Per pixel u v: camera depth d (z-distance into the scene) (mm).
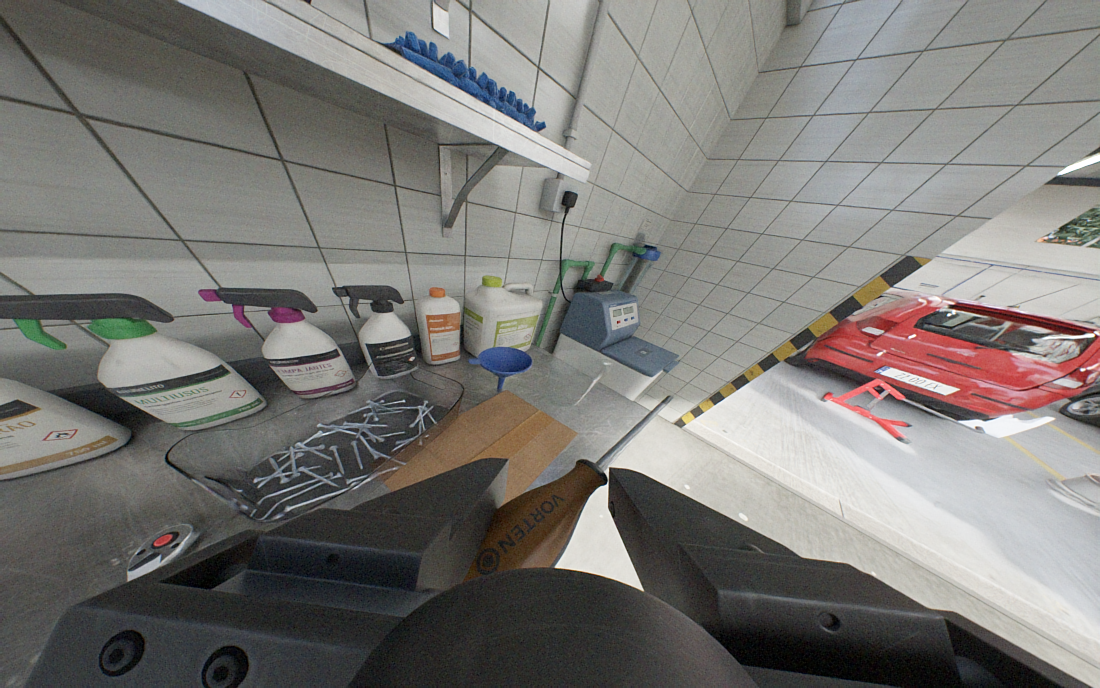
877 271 881
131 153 271
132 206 292
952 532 1346
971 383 2195
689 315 1365
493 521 94
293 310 341
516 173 563
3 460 251
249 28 152
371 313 572
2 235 257
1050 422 3238
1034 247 4656
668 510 77
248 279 400
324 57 175
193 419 335
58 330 318
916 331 2332
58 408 264
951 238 763
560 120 545
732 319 1237
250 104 296
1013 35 602
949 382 2260
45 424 256
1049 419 2302
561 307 1132
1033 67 602
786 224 981
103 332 246
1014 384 2084
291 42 164
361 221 442
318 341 376
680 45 606
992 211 705
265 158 329
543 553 85
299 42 165
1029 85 612
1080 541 1465
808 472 1551
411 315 645
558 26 431
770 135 916
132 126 262
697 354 1423
